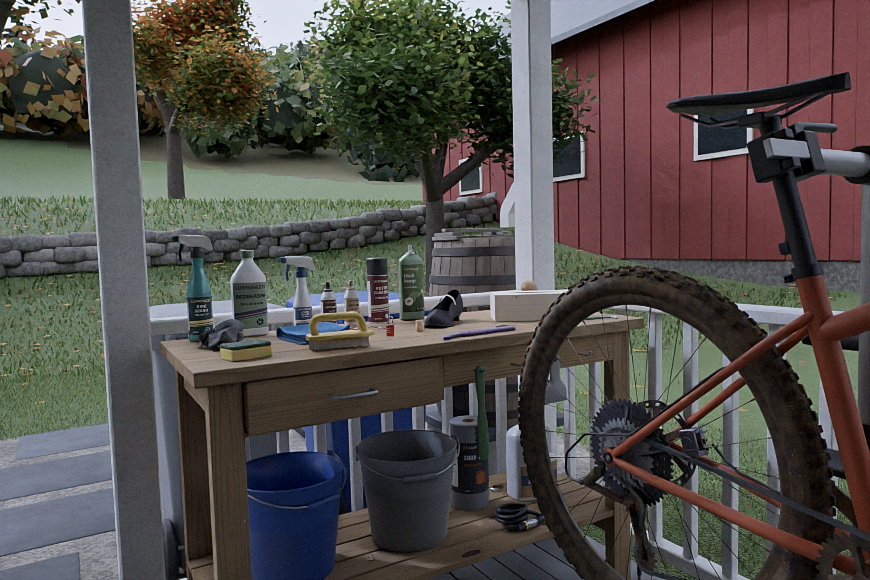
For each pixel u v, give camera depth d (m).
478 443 1.567
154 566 1.706
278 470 1.690
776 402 0.962
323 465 1.684
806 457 0.935
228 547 1.296
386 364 1.445
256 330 1.701
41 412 4.307
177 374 1.616
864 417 1.142
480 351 1.601
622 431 1.212
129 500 1.667
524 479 1.953
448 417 2.222
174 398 2.033
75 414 4.220
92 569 2.151
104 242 1.608
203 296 1.622
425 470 1.625
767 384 0.973
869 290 1.123
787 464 0.962
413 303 1.949
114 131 1.608
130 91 1.623
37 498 2.789
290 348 1.479
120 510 1.657
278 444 1.918
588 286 1.295
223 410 1.278
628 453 1.194
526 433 1.508
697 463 1.067
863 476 0.877
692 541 1.847
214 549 1.298
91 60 1.575
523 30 2.303
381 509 1.656
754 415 3.771
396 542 1.655
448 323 1.775
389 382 1.451
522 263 2.389
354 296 1.852
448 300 1.962
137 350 1.660
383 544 1.677
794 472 0.945
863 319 0.861
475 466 1.895
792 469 0.948
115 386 1.637
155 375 2.069
